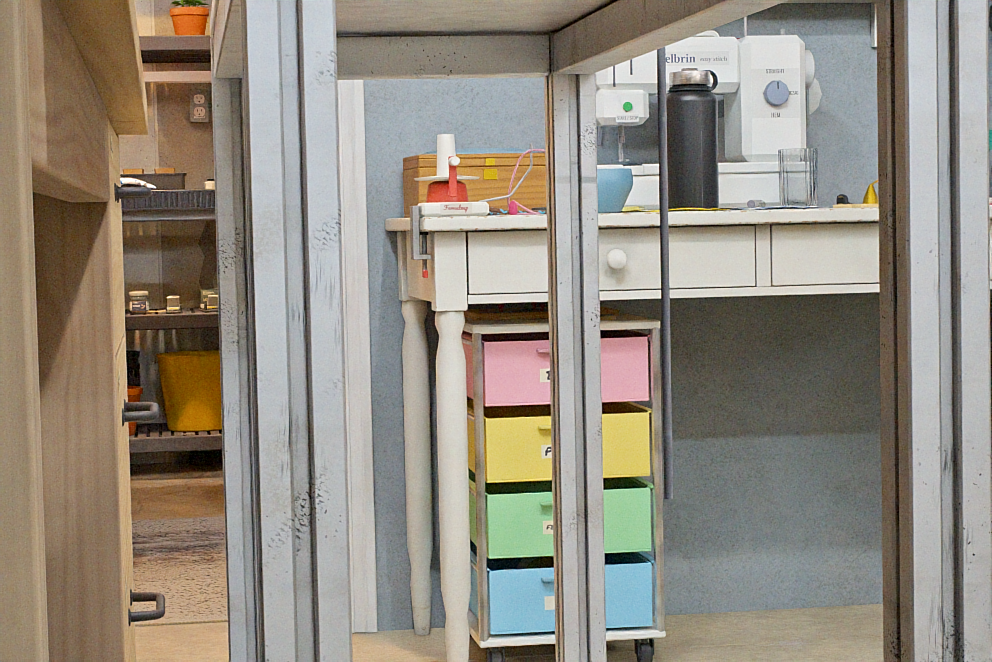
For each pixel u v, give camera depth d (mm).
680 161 3334
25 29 756
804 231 3231
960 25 920
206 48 5880
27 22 770
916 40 917
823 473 3800
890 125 942
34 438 739
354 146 3611
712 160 3342
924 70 918
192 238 6347
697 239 3204
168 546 4672
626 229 3185
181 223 6339
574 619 1819
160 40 5858
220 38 1450
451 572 3171
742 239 3216
